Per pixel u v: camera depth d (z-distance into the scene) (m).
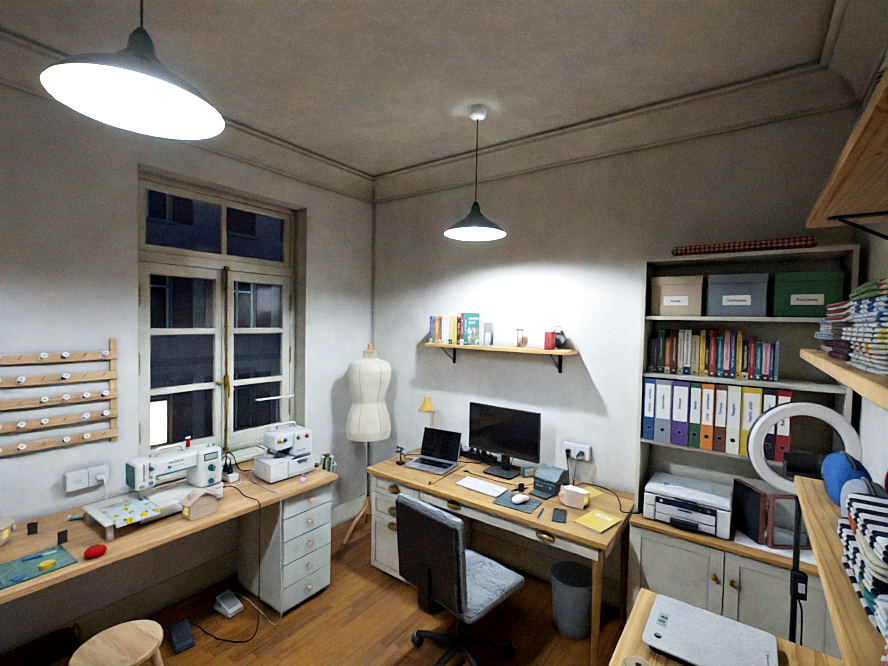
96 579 2.250
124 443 2.331
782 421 1.857
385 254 3.713
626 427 2.554
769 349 1.963
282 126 2.655
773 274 2.100
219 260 2.843
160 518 2.052
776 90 2.043
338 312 3.505
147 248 2.514
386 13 1.654
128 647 1.649
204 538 2.695
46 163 2.036
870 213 0.943
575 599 2.304
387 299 3.707
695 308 2.079
